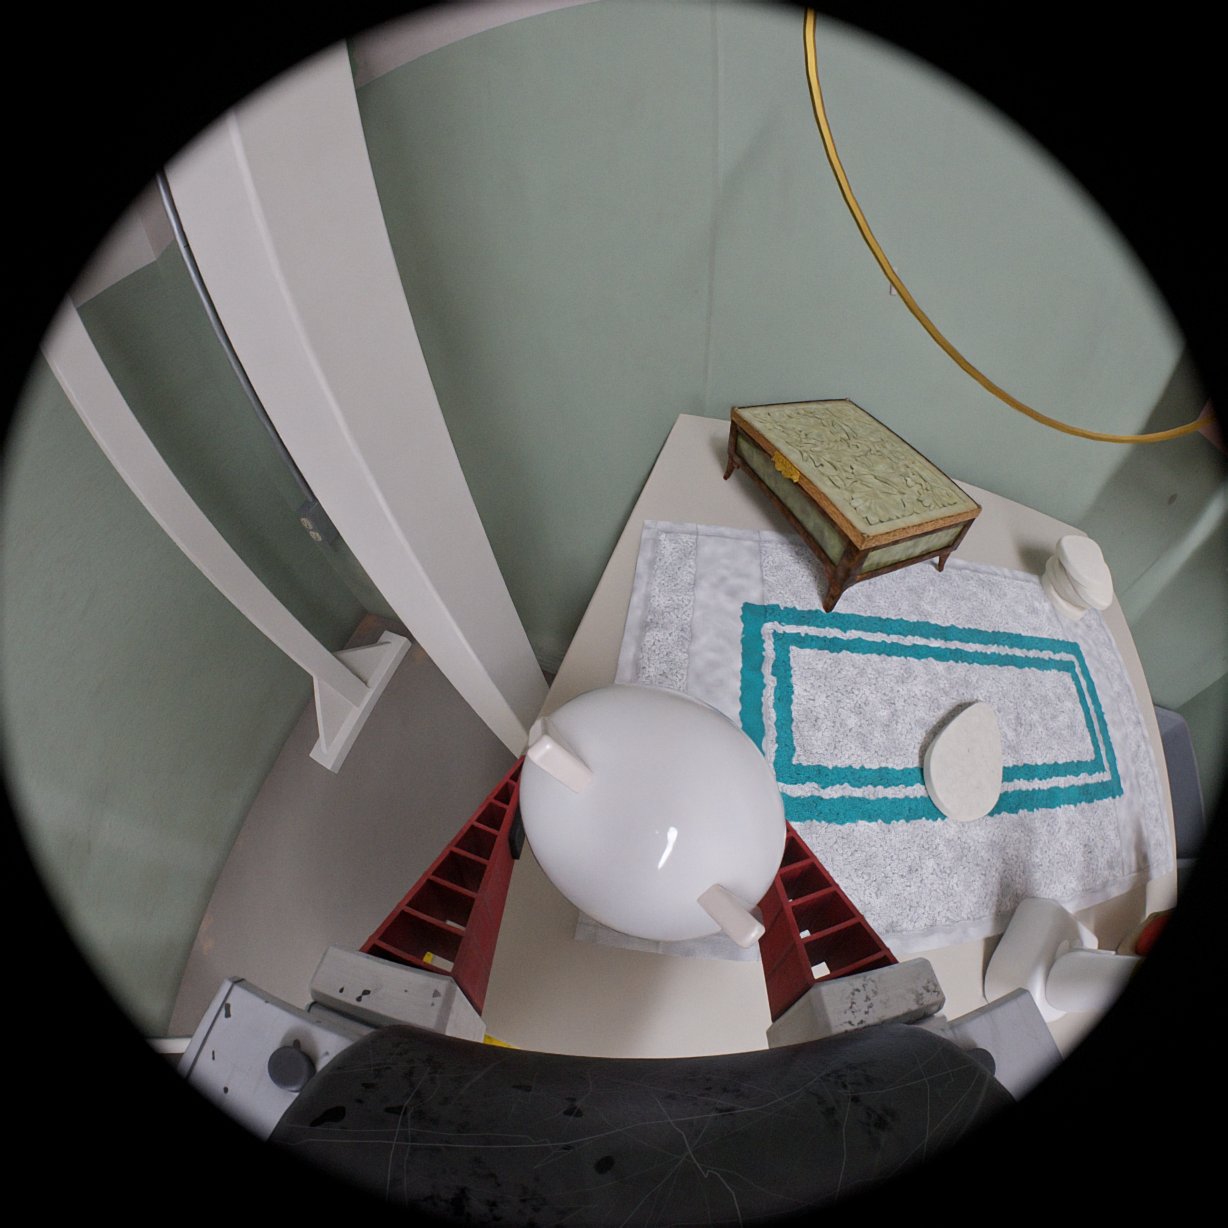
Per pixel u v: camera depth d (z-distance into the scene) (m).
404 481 0.198
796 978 0.056
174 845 0.581
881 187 0.170
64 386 0.202
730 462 0.290
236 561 0.575
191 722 0.656
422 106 0.180
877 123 0.130
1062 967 0.069
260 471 0.737
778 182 0.198
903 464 0.218
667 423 0.417
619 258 0.289
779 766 0.177
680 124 0.180
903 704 0.187
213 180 0.056
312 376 0.130
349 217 0.105
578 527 0.594
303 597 0.954
